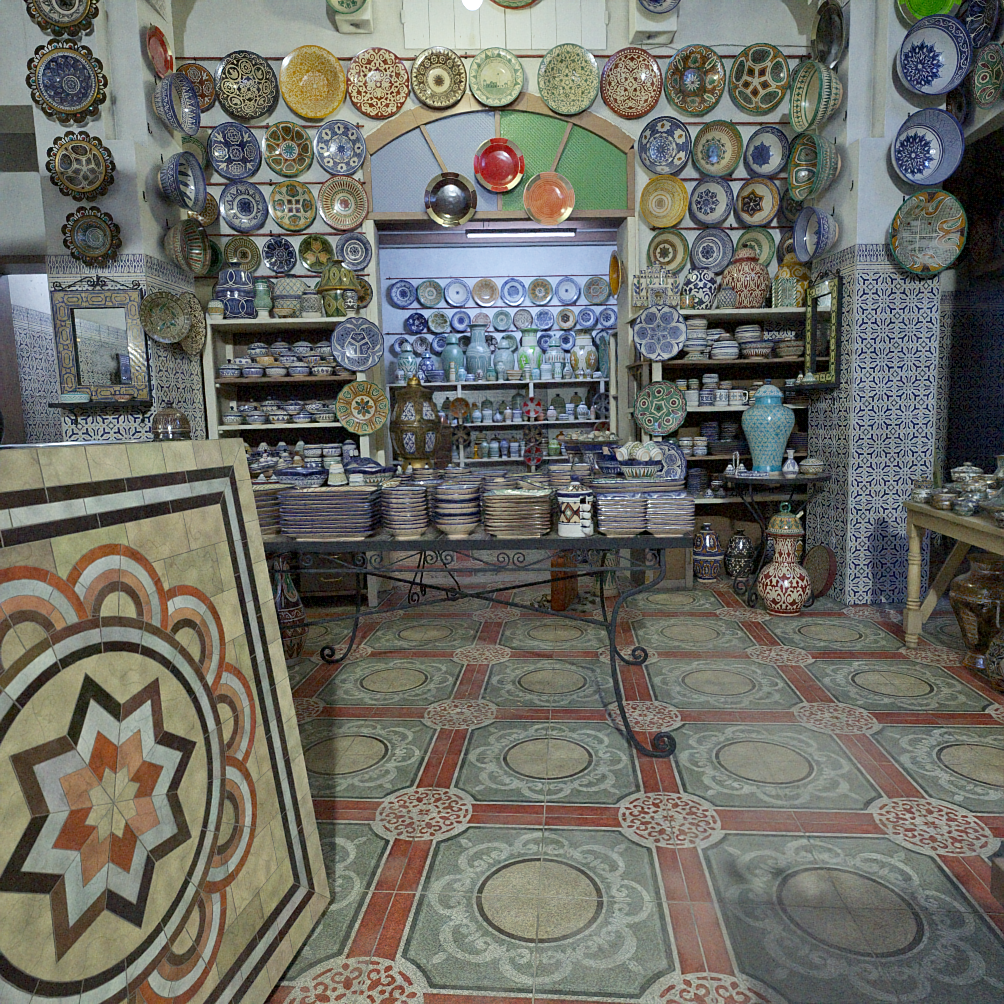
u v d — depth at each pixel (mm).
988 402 5321
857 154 3622
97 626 999
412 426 3999
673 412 4113
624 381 4623
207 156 4195
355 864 1714
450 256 9466
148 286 3441
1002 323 5258
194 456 1265
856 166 3635
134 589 1079
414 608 4077
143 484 1129
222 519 1321
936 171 3578
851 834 1775
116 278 3415
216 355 4119
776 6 4308
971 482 2774
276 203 4203
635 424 4534
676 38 4291
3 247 4179
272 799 1356
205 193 3725
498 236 7955
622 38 4271
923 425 3785
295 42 4154
